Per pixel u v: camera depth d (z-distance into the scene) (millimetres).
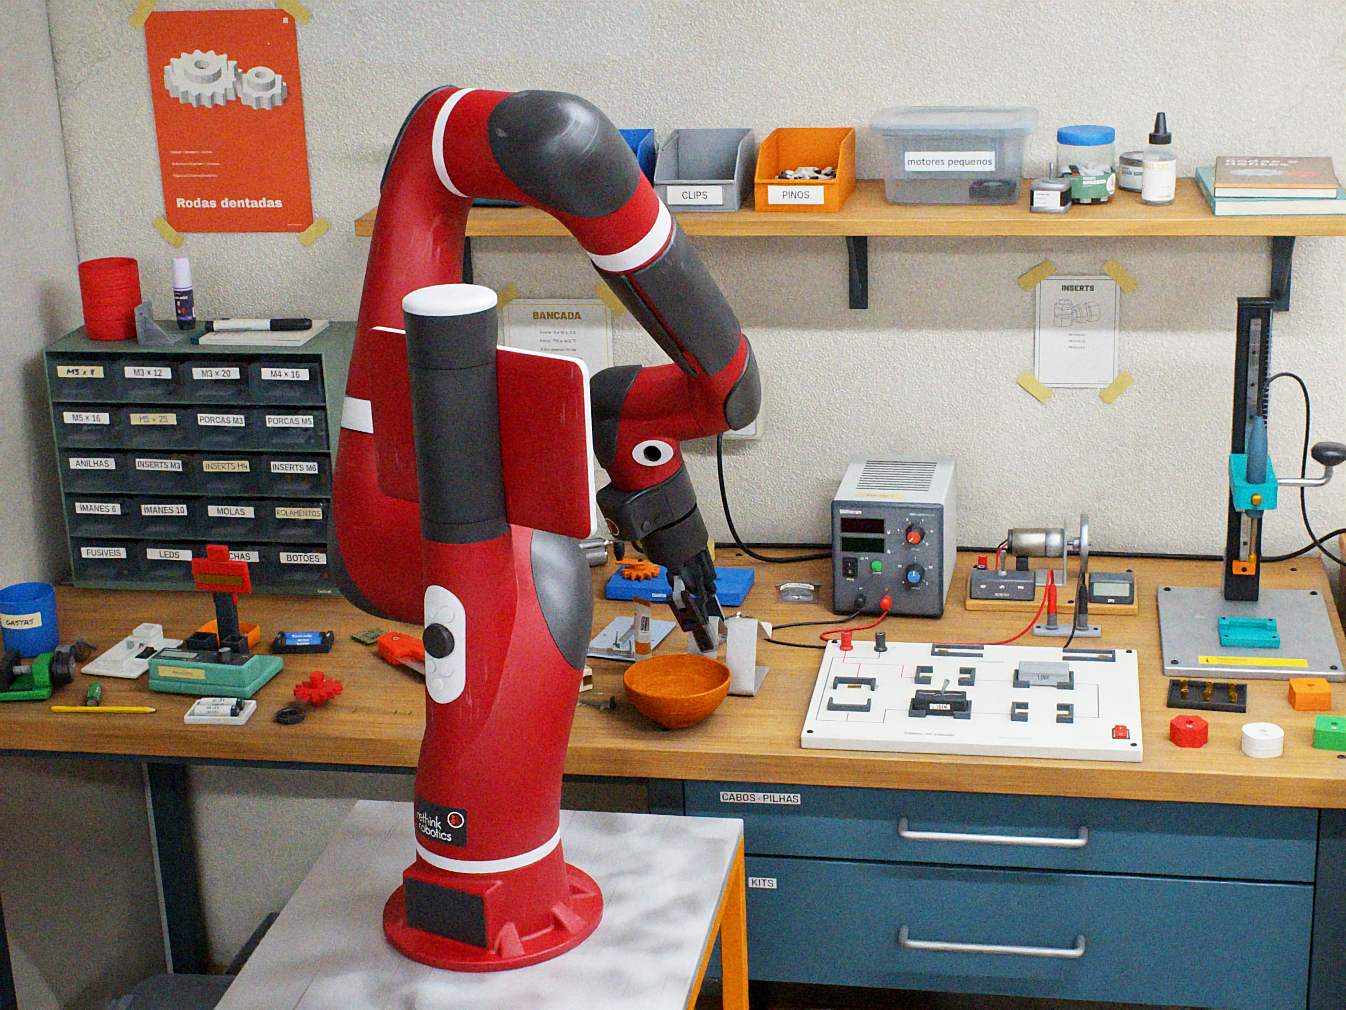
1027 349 2826
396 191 2086
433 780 1987
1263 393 2472
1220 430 2815
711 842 2205
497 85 2839
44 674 2554
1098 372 2816
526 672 1965
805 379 2892
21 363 2860
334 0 2841
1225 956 2361
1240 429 2607
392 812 2295
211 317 3015
